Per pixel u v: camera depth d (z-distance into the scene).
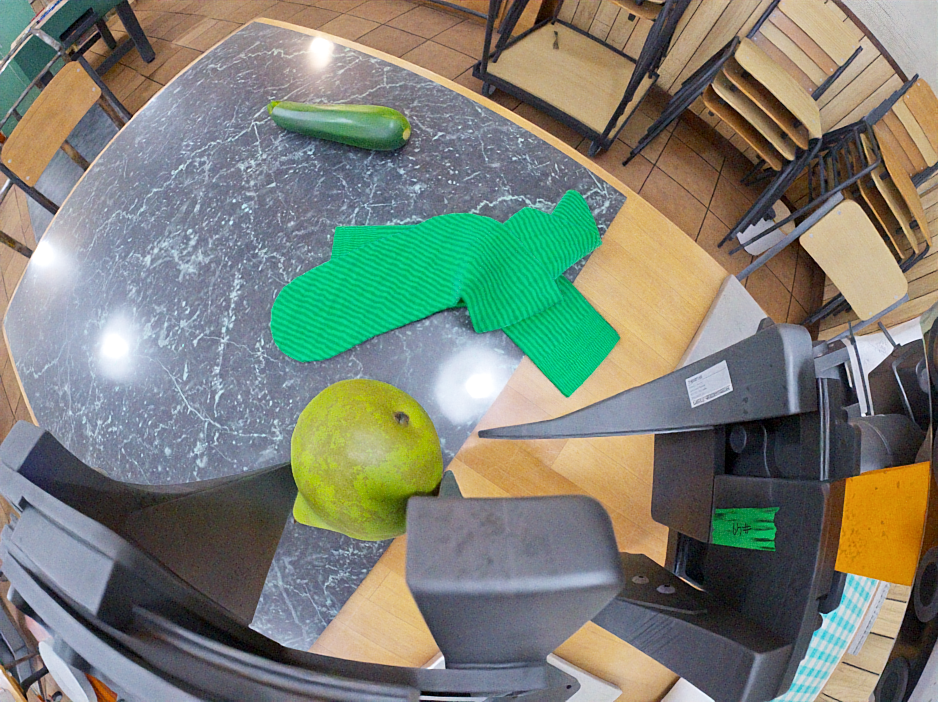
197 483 0.088
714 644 0.060
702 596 0.086
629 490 0.341
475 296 0.318
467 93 0.414
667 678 0.298
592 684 0.278
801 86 0.789
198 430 0.297
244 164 0.356
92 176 0.324
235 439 0.301
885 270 0.453
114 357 0.293
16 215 0.910
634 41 1.241
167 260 0.322
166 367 0.302
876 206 0.682
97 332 0.293
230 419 0.304
